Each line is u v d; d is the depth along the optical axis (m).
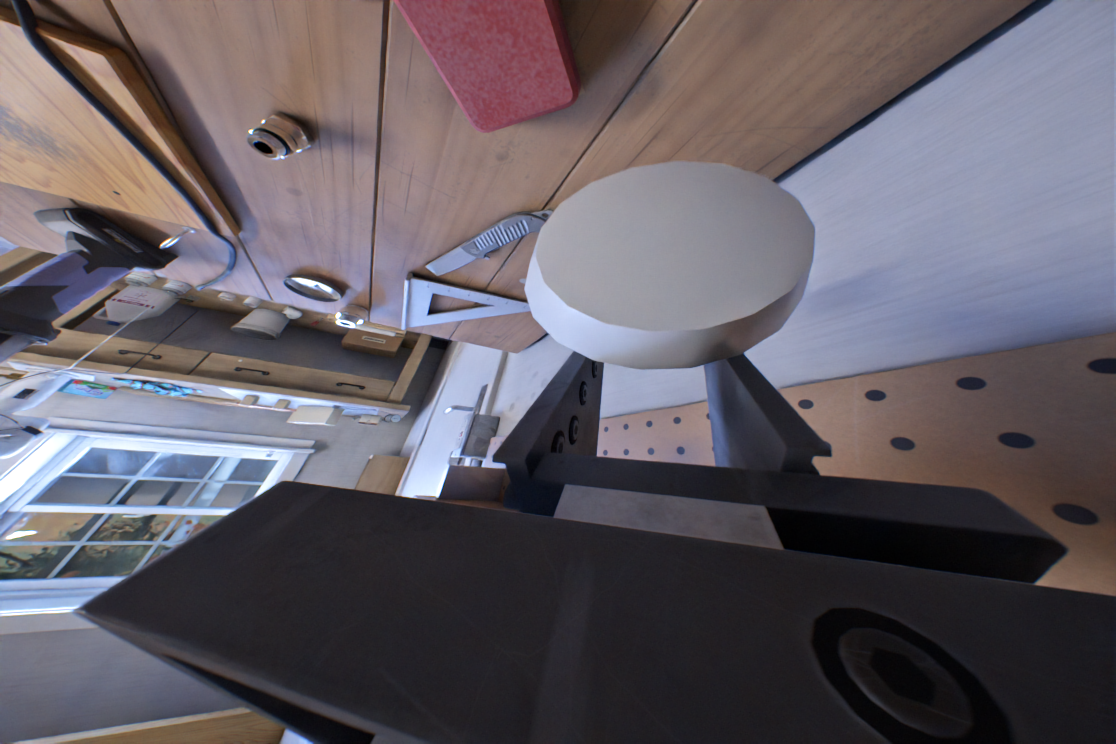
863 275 0.174
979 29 0.161
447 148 0.242
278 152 0.221
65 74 0.196
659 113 0.208
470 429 0.564
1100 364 0.090
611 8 0.163
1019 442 0.095
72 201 0.325
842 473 0.127
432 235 0.334
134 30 0.187
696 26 0.168
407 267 0.392
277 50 0.191
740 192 0.051
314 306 0.513
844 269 0.183
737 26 0.166
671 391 0.257
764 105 0.200
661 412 0.224
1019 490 0.092
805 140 0.218
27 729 1.065
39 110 0.224
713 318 0.050
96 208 0.332
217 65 0.201
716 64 0.182
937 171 0.165
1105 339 0.091
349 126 0.231
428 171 0.262
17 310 0.299
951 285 0.141
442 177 0.266
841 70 0.181
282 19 0.177
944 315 0.139
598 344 0.063
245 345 1.912
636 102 0.203
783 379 0.186
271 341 1.982
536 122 0.219
